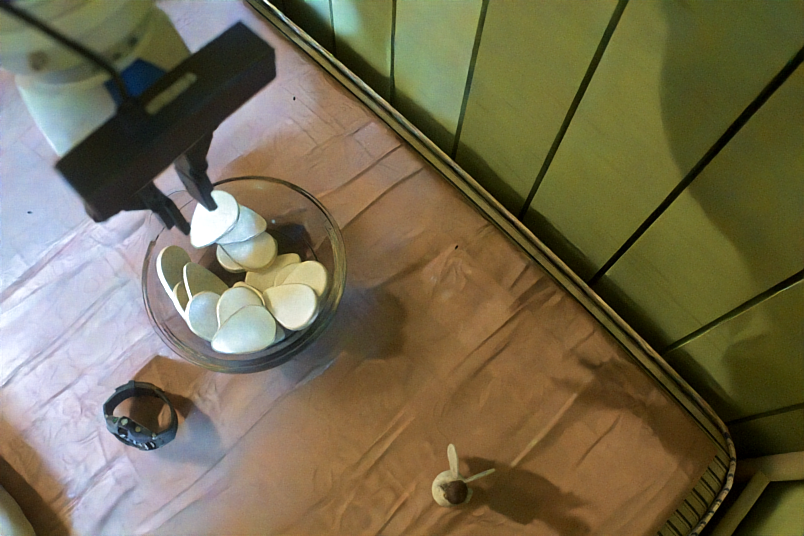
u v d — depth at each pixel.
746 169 0.448
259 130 0.703
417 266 0.647
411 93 0.802
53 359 0.596
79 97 0.276
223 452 0.572
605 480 0.574
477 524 0.557
